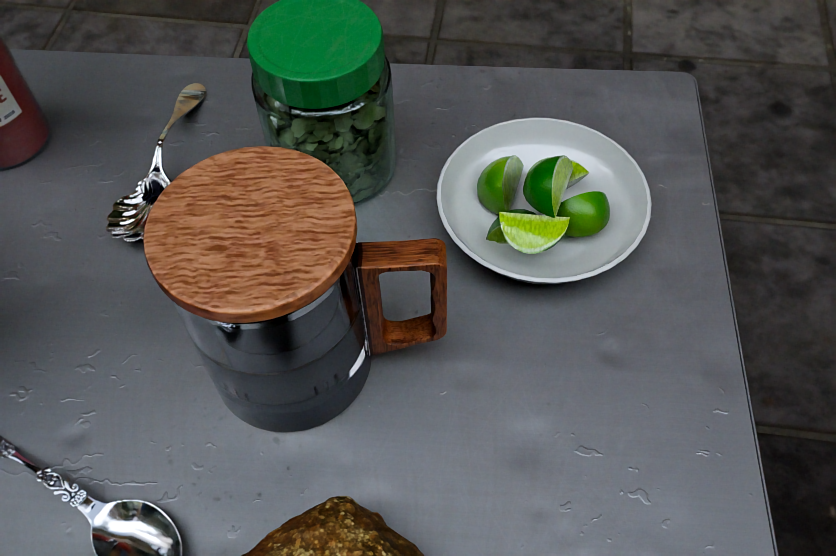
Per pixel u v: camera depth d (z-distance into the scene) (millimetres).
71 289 480
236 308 323
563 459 414
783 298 1006
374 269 366
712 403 430
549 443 419
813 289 1012
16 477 416
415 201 511
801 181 1109
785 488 873
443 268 367
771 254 1044
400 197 514
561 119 548
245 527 399
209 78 579
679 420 425
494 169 487
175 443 424
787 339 973
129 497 409
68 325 466
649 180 516
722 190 1104
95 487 412
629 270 478
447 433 423
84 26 1327
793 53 1252
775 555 386
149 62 589
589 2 1333
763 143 1150
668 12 1312
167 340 459
